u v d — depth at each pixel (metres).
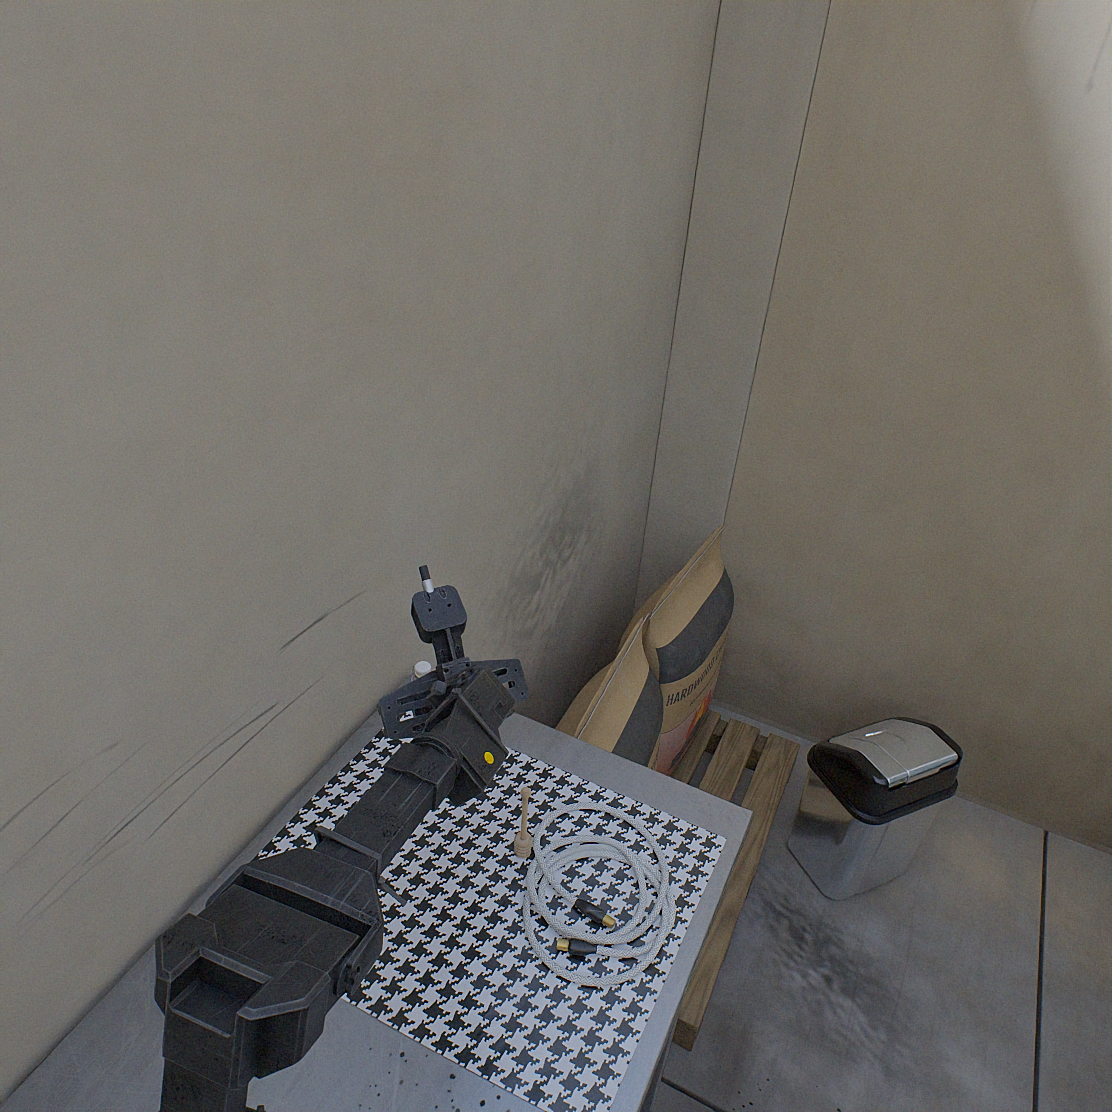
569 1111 0.800
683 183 1.714
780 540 2.090
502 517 1.416
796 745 2.203
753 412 1.957
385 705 0.850
